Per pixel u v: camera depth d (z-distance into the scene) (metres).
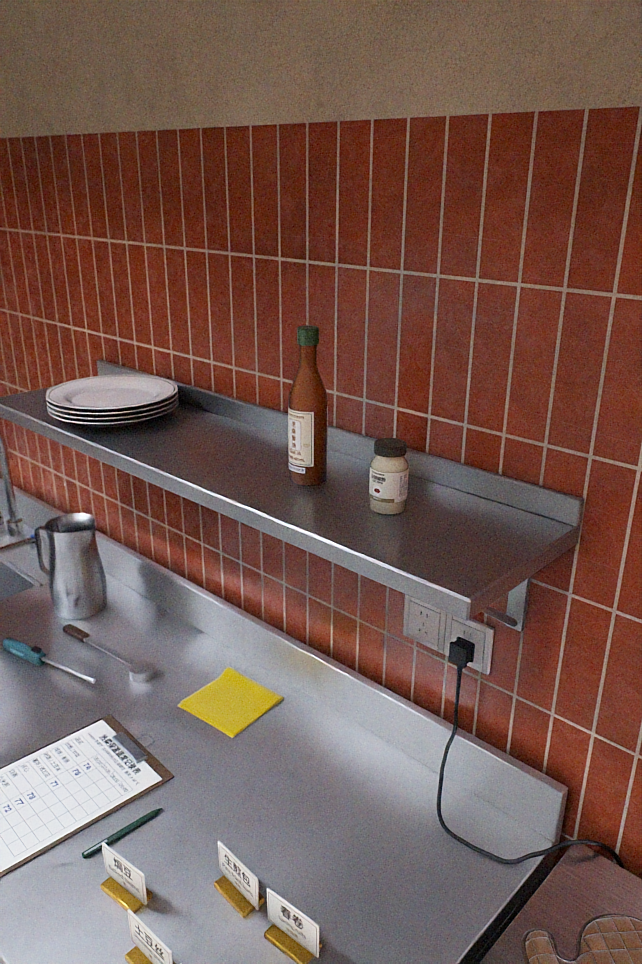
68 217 1.733
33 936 1.051
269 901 1.048
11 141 1.810
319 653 1.502
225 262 1.416
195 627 1.767
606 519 1.037
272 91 1.229
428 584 0.913
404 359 1.196
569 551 1.089
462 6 0.979
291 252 1.297
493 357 1.087
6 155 1.843
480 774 1.273
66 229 1.752
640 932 1.011
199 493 1.185
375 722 1.421
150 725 1.454
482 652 1.239
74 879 1.136
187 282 1.507
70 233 1.745
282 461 1.291
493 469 1.139
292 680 1.563
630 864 1.165
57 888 1.122
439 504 1.128
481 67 0.984
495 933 1.105
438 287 1.118
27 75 1.690
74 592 1.764
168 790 1.301
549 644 1.156
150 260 1.569
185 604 1.768
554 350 1.021
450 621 1.268
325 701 1.507
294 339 1.348
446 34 1.004
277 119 1.238
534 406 1.064
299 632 1.569
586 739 1.157
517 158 0.984
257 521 1.104
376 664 1.435
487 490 1.142
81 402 1.480
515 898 1.128
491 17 0.957
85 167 1.635
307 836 1.213
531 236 1.000
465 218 1.058
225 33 1.264
